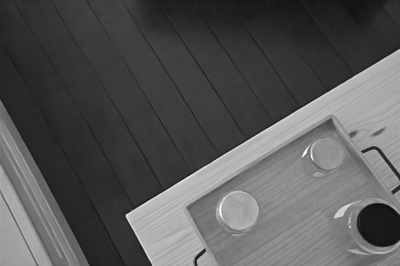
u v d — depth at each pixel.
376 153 1.053
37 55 1.982
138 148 1.882
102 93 1.940
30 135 1.901
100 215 1.821
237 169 1.048
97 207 1.829
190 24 2.009
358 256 0.994
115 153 1.879
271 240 1.003
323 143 0.949
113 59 1.975
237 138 1.887
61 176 1.859
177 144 1.884
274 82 1.942
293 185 1.030
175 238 1.014
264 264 0.991
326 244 1.000
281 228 1.008
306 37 1.987
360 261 0.991
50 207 1.713
